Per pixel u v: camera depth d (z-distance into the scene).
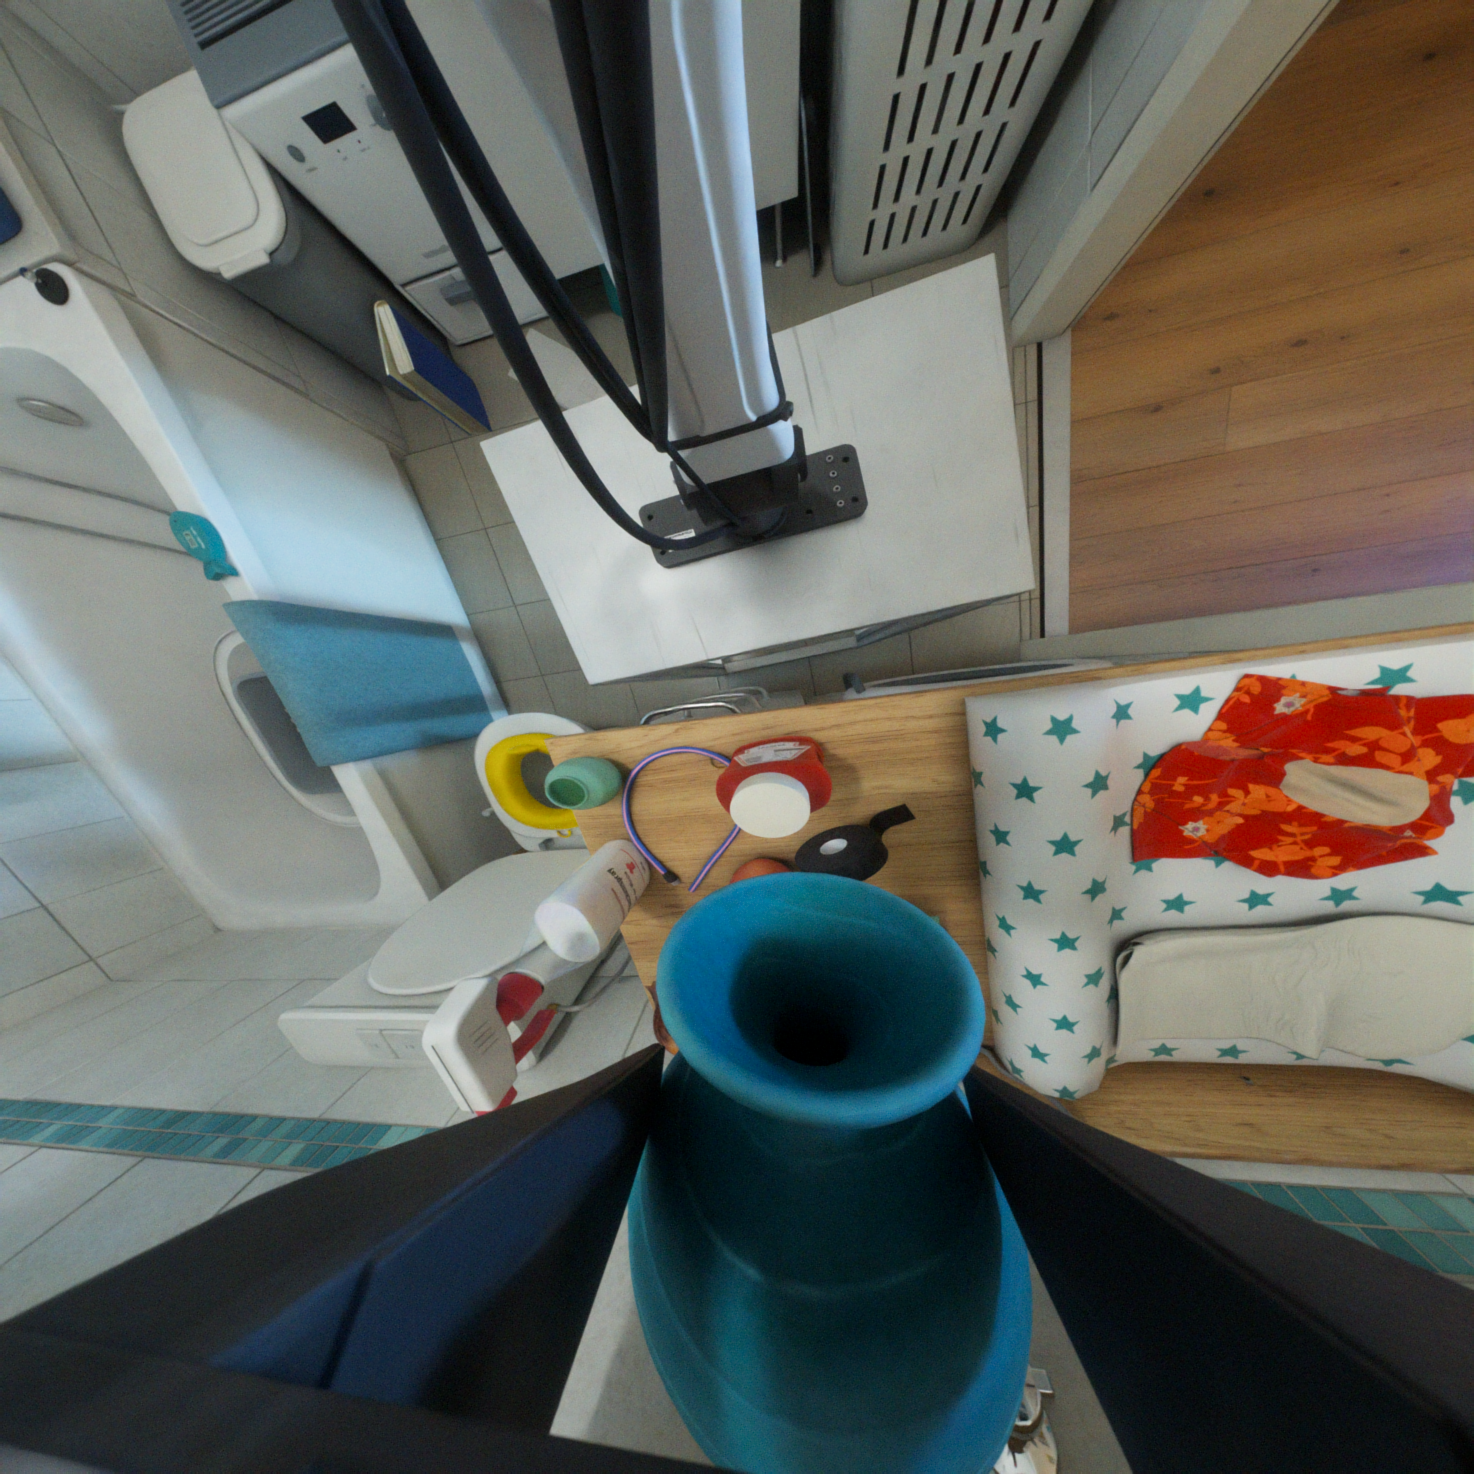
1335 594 0.994
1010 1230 0.064
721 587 0.383
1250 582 1.008
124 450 0.895
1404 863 0.324
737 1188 0.061
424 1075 0.568
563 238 0.784
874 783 0.388
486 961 0.614
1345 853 0.313
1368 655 0.284
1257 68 0.499
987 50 0.576
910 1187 0.060
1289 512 0.954
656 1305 0.060
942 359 0.308
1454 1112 0.363
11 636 0.862
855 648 1.182
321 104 0.617
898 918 0.070
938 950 0.061
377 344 0.926
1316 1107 0.381
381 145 0.669
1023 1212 0.060
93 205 0.647
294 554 0.837
